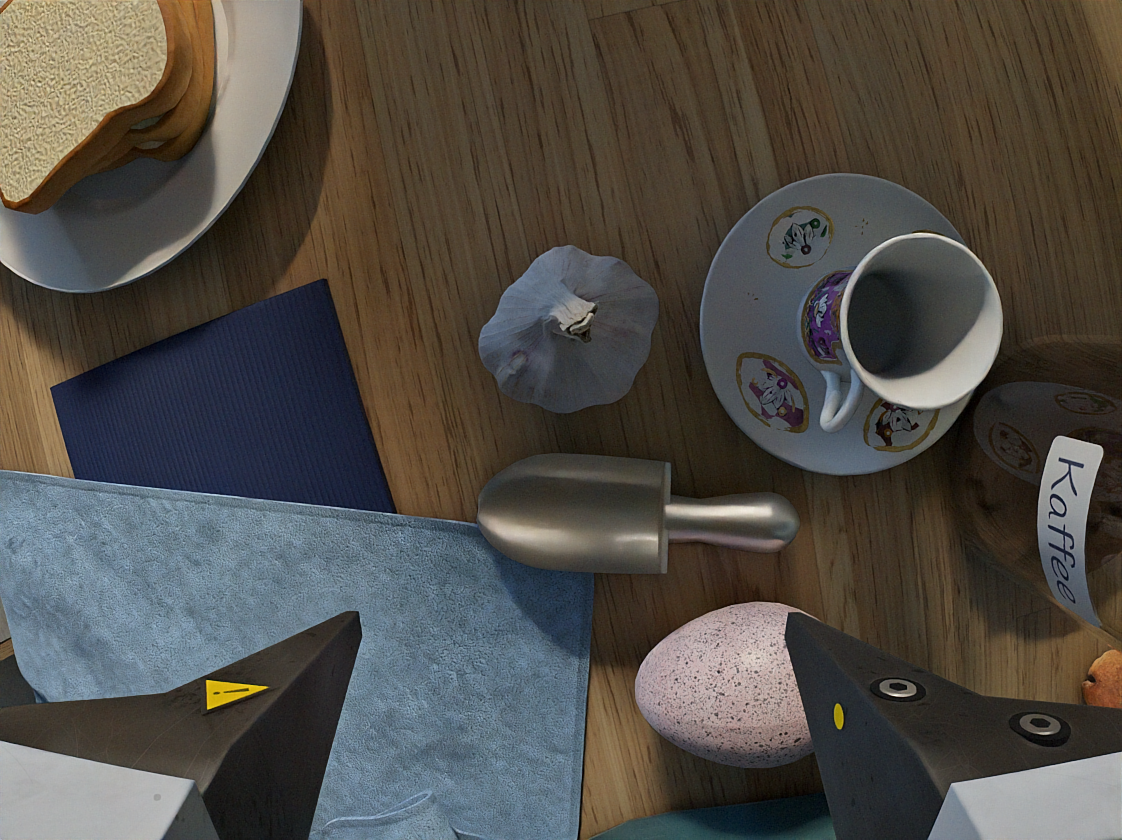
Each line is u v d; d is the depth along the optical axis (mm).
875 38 230
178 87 217
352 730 271
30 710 74
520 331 212
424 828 260
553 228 249
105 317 271
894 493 247
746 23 235
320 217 257
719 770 265
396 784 274
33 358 277
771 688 201
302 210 257
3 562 282
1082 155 226
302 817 92
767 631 214
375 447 263
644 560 243
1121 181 225
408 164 252
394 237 255
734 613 227
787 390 241
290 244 259
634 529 253
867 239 233
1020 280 234
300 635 112
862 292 232
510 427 258
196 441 267
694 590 258
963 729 75
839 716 96
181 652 273
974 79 228
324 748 104
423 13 245
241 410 264
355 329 260
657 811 270
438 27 245
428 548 261
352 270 258
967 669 251
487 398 258
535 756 269
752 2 234
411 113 250
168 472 270
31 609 281
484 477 261
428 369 259
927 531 248
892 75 231
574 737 267
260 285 262
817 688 107
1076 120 225
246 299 263
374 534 261
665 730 220
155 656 272
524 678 266
